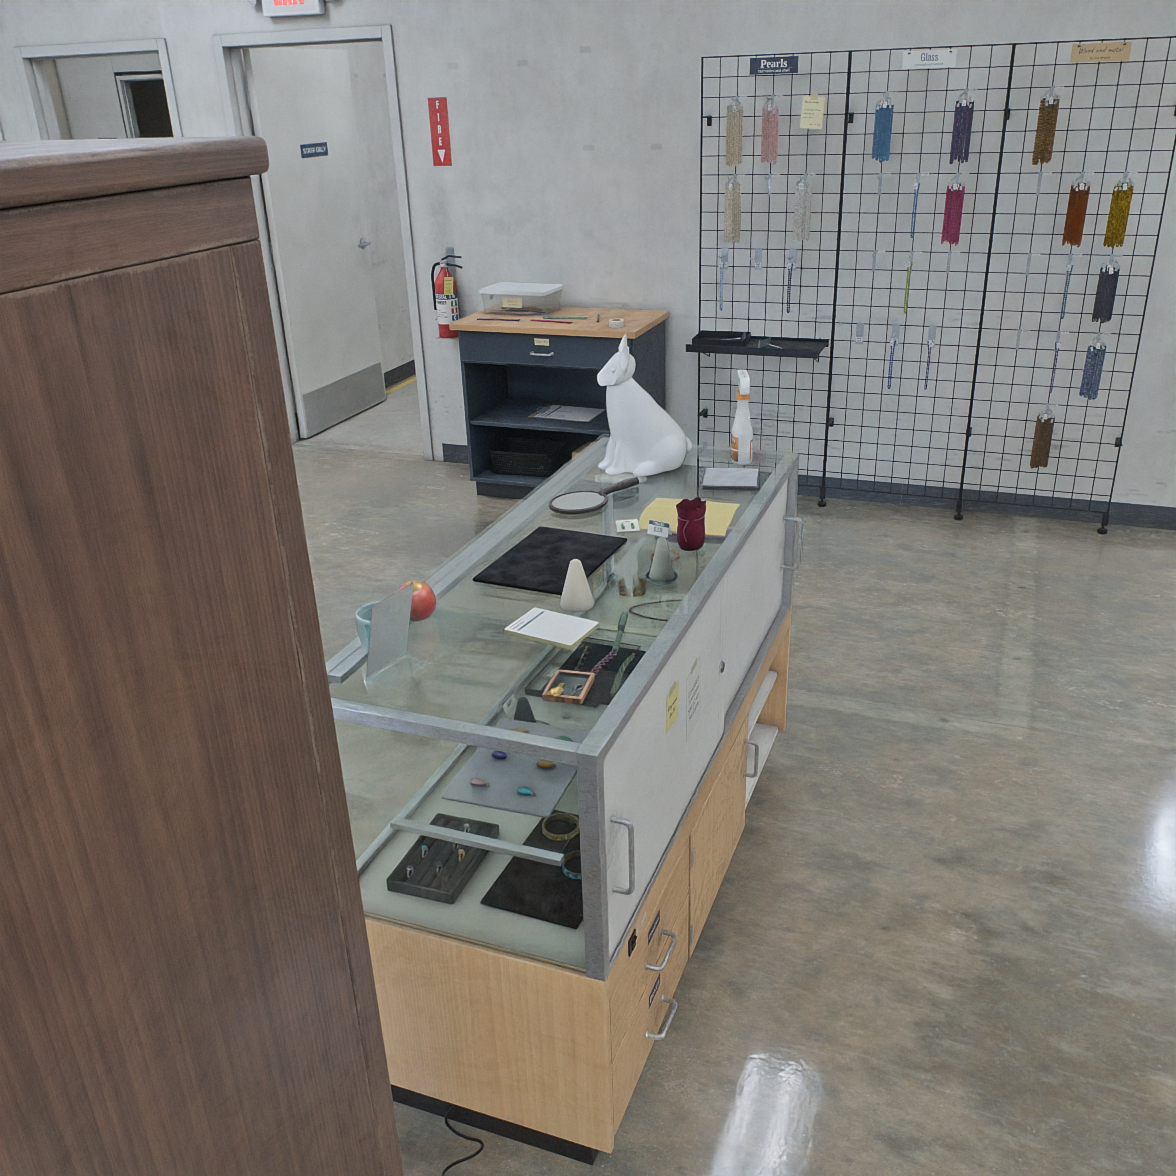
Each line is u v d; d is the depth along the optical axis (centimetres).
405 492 550.4
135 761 86.6
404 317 758.4
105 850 84.7
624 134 489.0
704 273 501.5
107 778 83.9
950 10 425.0
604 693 217.3
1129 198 415.5
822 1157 204.0
